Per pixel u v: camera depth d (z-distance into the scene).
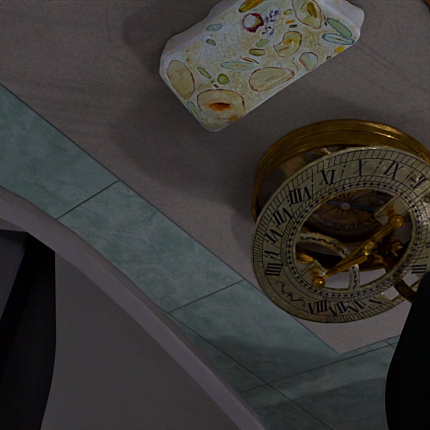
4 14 0.330
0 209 0.064
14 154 1.510
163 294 1.799
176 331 0.065
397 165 0.330
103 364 0.110
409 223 0.372
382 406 2.041
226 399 0.062
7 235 0.070
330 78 0.329
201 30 0.306
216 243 0.427
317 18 0.290
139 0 0.314
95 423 0.121
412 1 0.295
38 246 0.069
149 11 0.317
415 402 0.076
